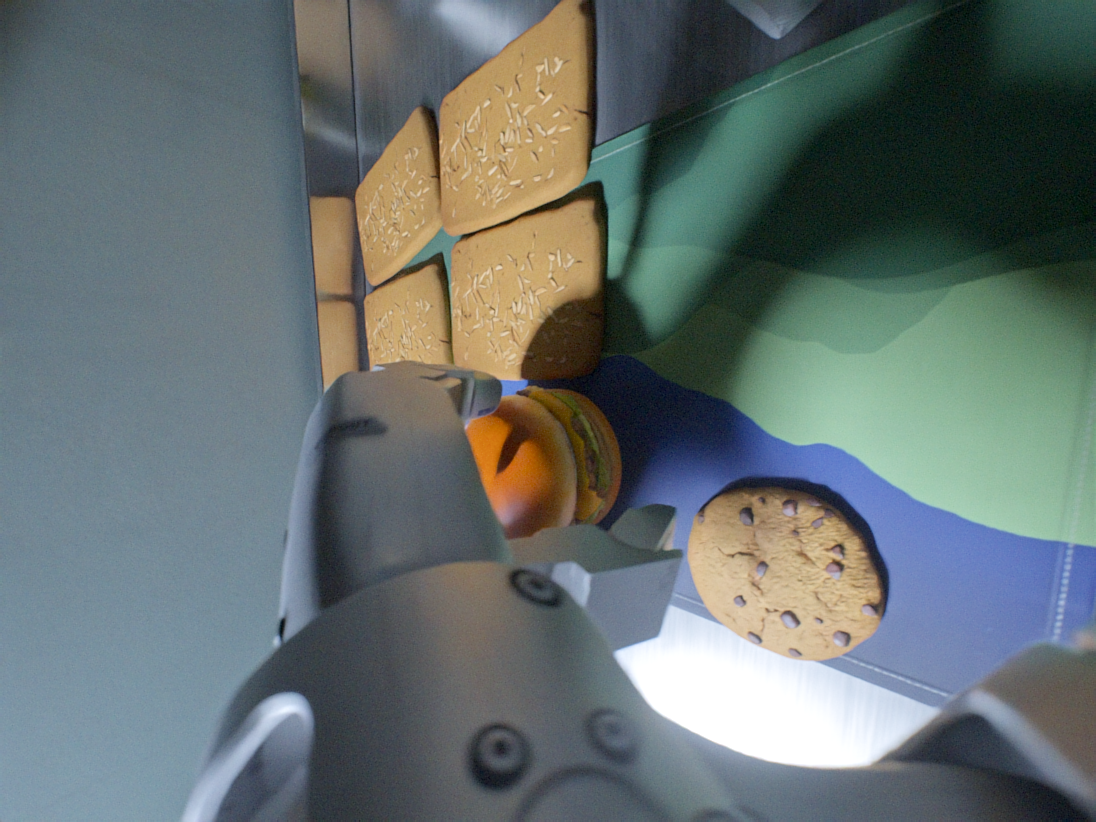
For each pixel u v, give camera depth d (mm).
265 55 436
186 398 414
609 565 99
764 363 209
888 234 172
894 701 188
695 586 248
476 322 345
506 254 312
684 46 221
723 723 247
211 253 418
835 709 205
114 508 383
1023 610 156
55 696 364
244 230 436
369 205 452
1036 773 53
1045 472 149
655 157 237
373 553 64
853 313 183
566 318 279
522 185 294
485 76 311
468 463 88
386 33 415
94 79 350
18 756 351
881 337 177
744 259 211
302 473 82
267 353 462
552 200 288
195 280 411
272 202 452
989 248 153
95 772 387
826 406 193
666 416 249
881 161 171
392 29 407
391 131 427
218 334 428
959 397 163
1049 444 148
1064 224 140
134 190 374
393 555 64
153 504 402
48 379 347
